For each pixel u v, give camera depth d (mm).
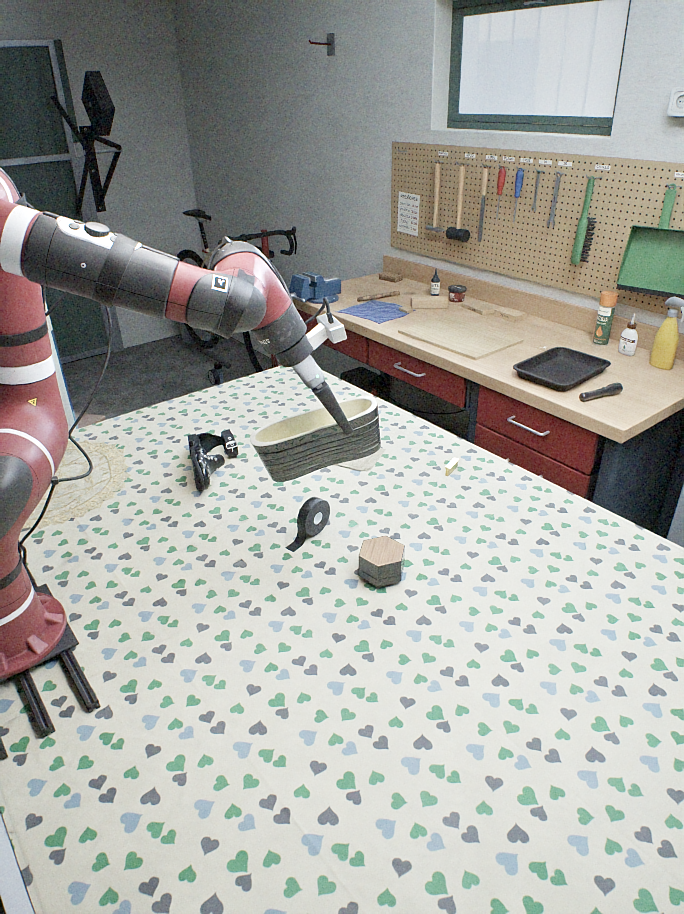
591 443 1865
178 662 1082
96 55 4044
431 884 762
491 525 1401
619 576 1243
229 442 1656
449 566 1285
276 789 877
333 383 2097
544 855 787
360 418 1104
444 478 1573
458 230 2739
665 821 818
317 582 1253
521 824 824
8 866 789
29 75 3858
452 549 1332
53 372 1069
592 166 2214
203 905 746
